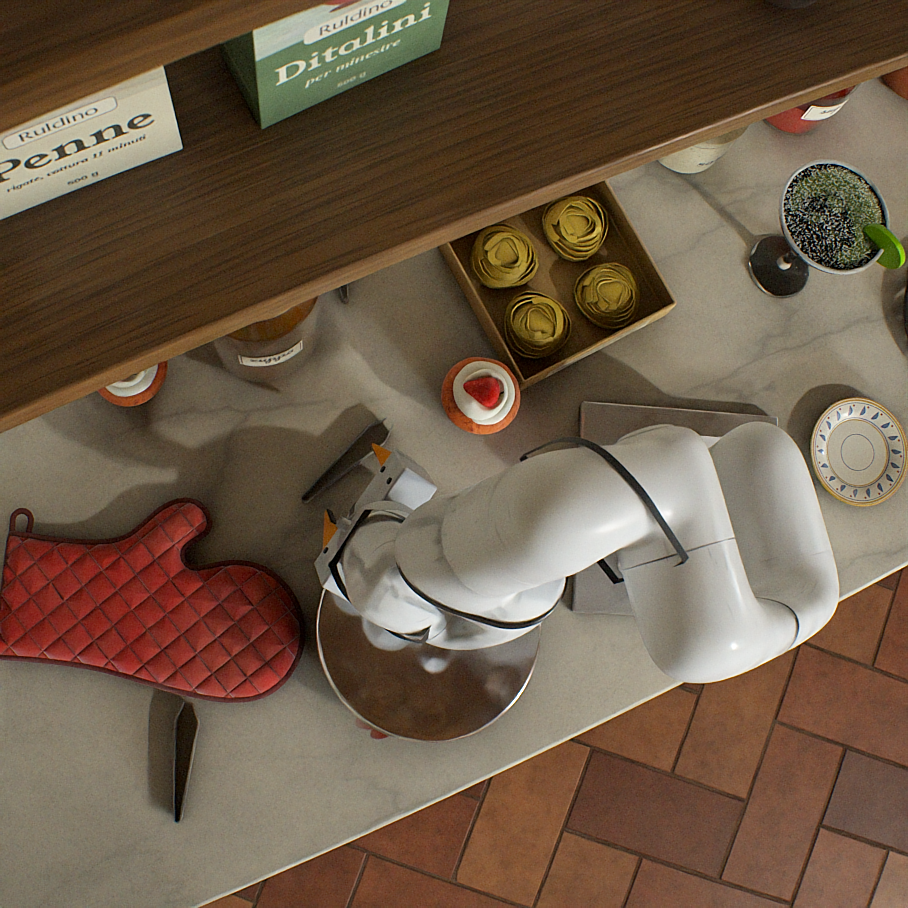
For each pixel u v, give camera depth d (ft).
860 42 2.742
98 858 3.894
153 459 4.126
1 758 3.914
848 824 7.110
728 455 3.376
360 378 4.239
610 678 4.157
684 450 2.786
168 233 2.506
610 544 2.683
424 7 2.401
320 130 2.574
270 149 2.556
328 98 2.587
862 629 7.311
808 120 4.399
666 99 2.664
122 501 4.093
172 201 2.518
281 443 4.177
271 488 4.149
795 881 7.024
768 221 4.483
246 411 4.183
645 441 2.784
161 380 4.016
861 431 4.363
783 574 3.272
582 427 4.238
